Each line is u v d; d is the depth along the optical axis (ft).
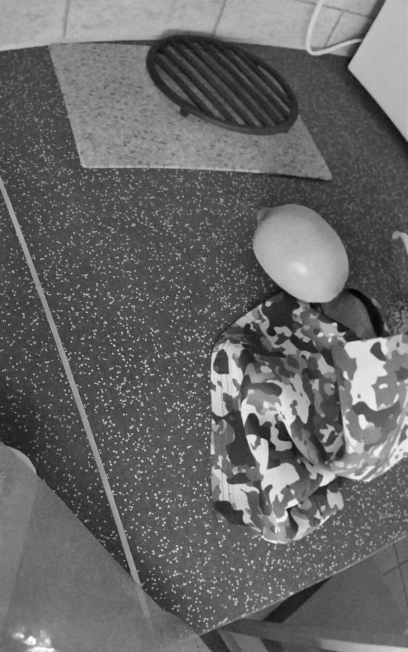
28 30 1.611
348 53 1.858
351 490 1.329
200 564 1.267
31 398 1.345
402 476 1.347
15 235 1.456
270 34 1.753
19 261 1.436
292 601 3.547
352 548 1.290
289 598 3.645
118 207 1.498
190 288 1.444
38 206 1.485
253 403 1.289
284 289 1.398
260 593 1.254
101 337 1.393
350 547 1.291
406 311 1.484
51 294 1.416
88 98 1.601
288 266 1.305
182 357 1.392
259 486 1.306
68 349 1.380
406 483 1.342
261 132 1.547
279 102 1.678
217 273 1.462
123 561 1.261
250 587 1.257
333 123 1.694
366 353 1.057
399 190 1.633
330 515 1.267
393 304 1.488
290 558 1.278
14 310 1.400
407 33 1.320
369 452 1.128
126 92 1.621
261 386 1.251
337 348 1.135
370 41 1.541
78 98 1.599
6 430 1.323
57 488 1.296
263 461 1.243
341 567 1.277
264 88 1.615
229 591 1.253
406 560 4.287
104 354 1.382
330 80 1.782
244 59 1.664
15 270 1.429
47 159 1.532
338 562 1.280
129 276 1.442
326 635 2.235
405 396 1.053
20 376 1.357
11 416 1.332
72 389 1.353
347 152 1.654
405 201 1.620
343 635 2.104
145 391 1.364
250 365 1.284
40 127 1.567
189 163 1.549
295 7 1.576
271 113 1.577
